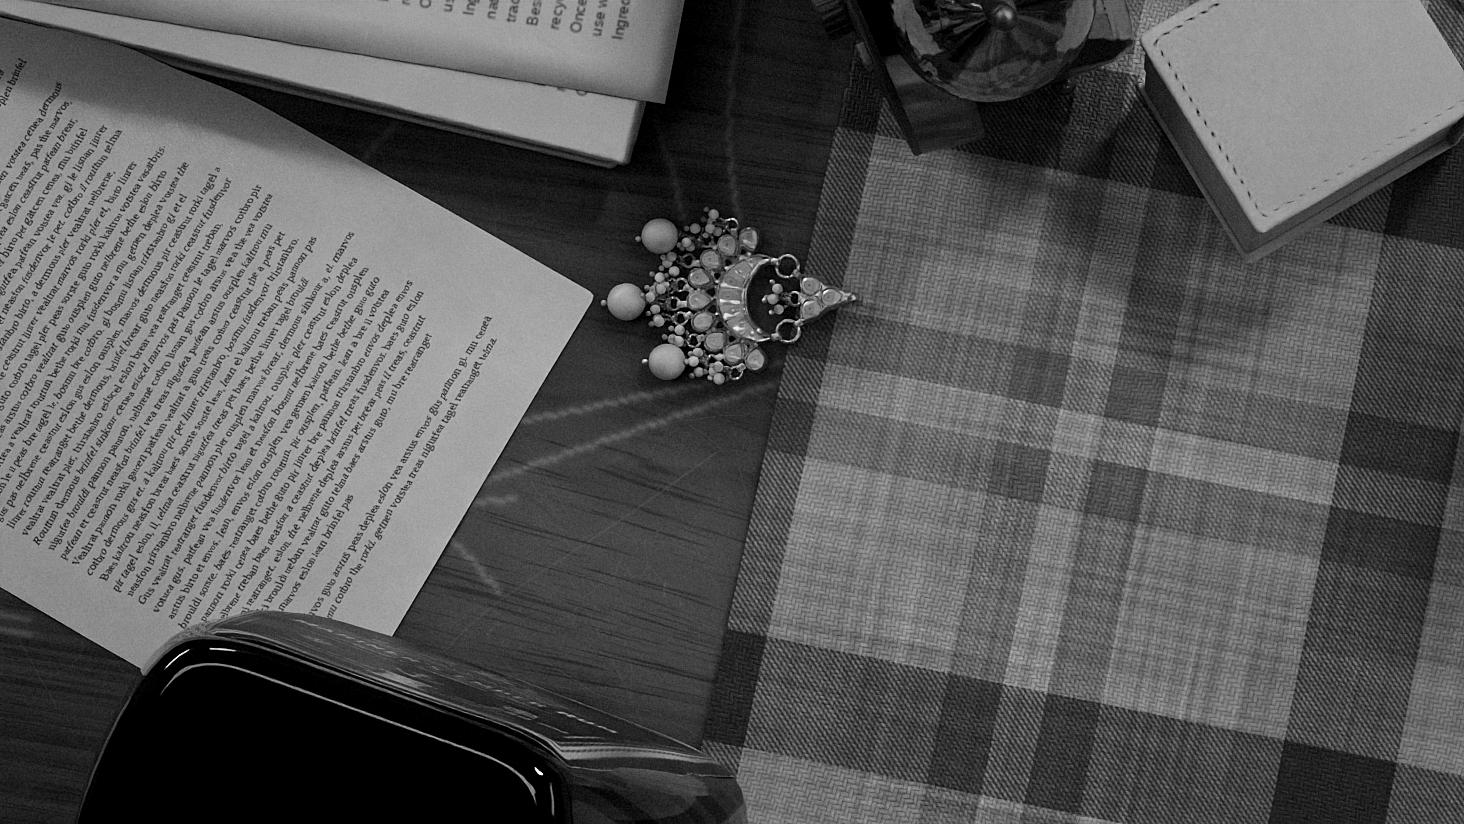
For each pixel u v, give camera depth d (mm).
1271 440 740
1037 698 733
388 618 737
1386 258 745
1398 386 741
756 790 731
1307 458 739
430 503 740
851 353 742
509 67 727
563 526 740
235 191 748
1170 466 739
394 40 728
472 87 727
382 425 742
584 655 736
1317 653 734
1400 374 742
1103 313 743
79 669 736
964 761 731
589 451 742
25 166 749
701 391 743
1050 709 733
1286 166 692
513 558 739
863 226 746
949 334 743
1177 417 740
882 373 742
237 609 737
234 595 737
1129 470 739
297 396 743
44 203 748
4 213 748
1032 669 734
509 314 745
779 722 732
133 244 747
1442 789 730
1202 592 736
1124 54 751
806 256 747
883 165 748
